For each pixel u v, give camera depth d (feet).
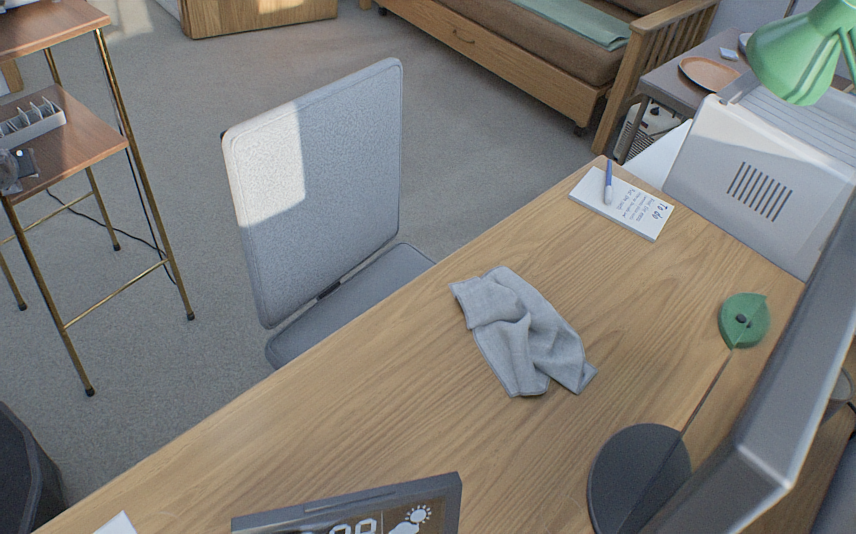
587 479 2.222
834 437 2.461
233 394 5.073
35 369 5.006
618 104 7.899
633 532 1.268
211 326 5.571
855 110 3.569
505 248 3.129
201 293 5.851
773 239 3.326
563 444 2.321
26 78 8.448
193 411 4.915
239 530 1.532
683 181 3.642
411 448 2.238
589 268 3.084
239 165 2.894
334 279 3.984
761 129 3.151
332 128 3.286
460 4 9.290
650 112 7.767
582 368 2.556
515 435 2.326
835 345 1.033
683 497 1.005
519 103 9.391
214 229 6.537
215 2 9.533
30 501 3.437
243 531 1.536
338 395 2.370
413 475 2.161
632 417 2.445
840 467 2.480
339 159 3.464
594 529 2.075
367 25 10.933
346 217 3.757
